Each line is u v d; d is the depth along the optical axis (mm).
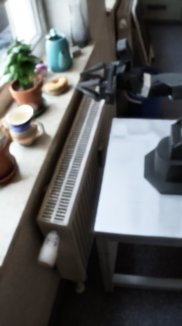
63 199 901
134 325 1037
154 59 2359
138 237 781
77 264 933
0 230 681
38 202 879
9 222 694
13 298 740
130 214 814
